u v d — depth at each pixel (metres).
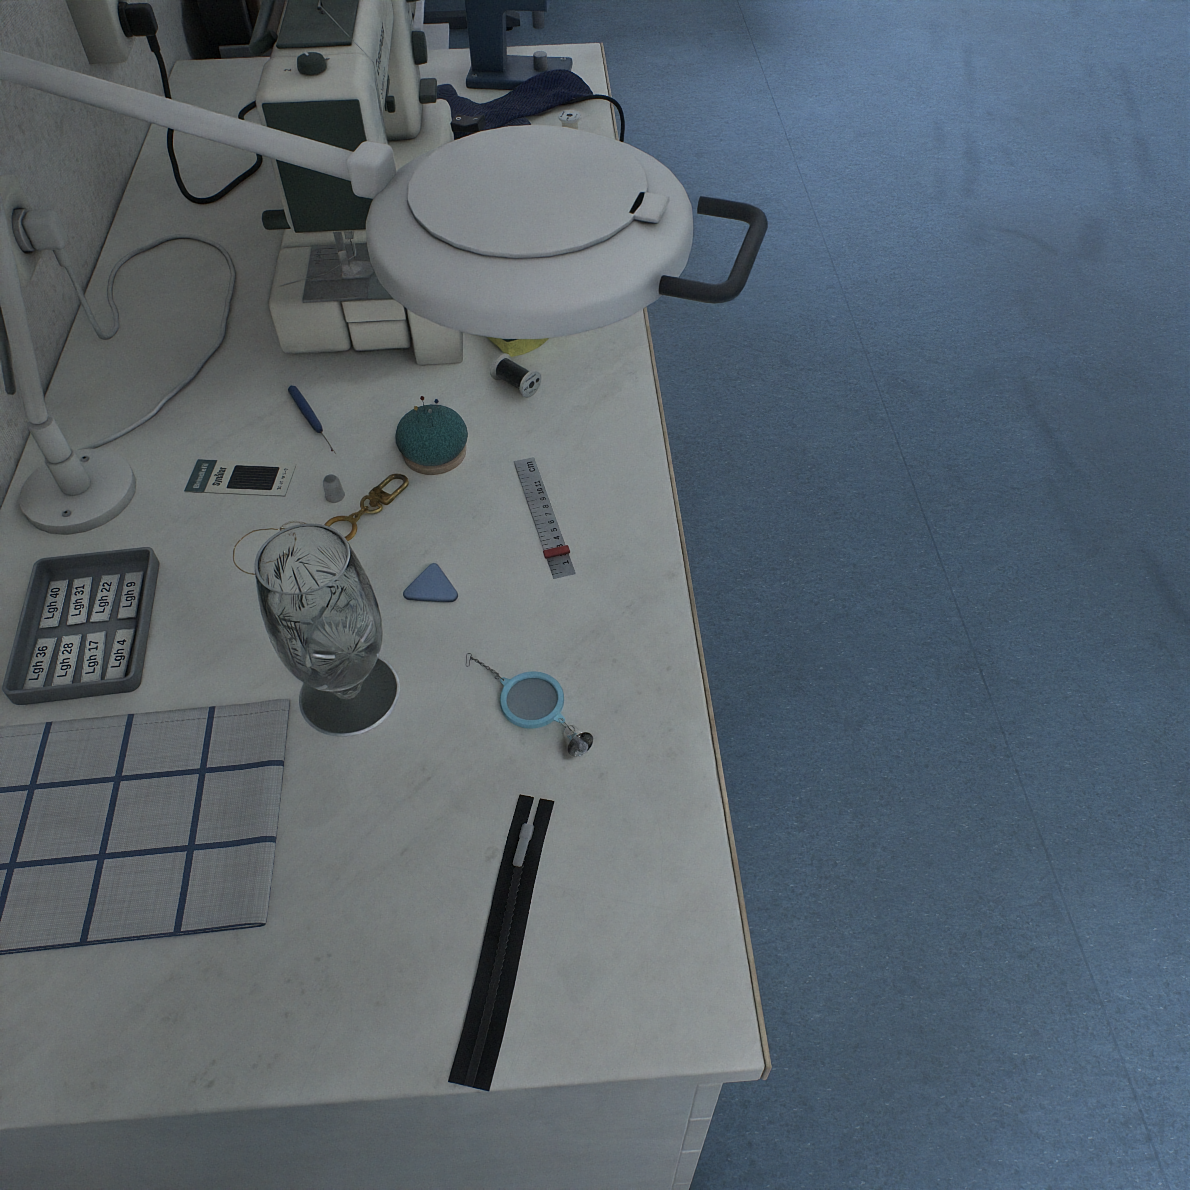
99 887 0.726
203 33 1.675
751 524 1.953
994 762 1.635
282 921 0.716
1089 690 1.717
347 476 0.983
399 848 0.748
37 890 0.725
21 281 0.958
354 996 0.684
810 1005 1.407
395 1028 0.671
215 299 1.158
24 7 1.078
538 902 0.722
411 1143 0.751
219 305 1.151
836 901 1.497
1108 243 2.510
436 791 0.777
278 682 0.839
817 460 2.058
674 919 0.714
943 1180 1.276
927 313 2.347
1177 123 2.862
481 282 0.536
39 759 0.790
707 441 2.095
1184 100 2.941
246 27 1.568
